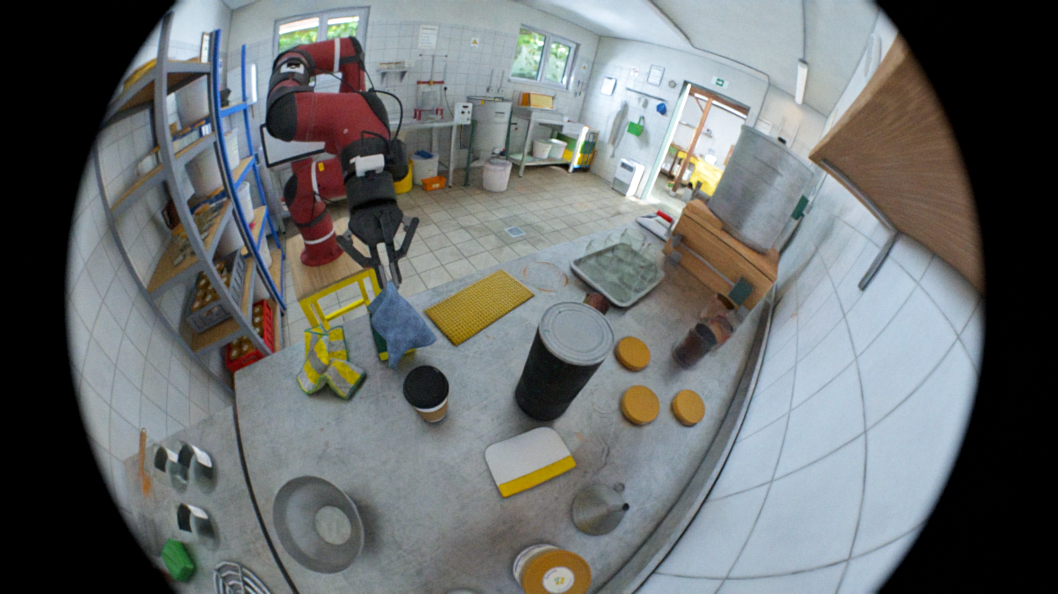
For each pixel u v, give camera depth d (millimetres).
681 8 1093
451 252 2084
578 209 3074
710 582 128
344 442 337
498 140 2787
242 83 651
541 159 3716
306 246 793
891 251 145
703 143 4879
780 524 123
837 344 243
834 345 251
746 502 209
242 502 182
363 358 454
